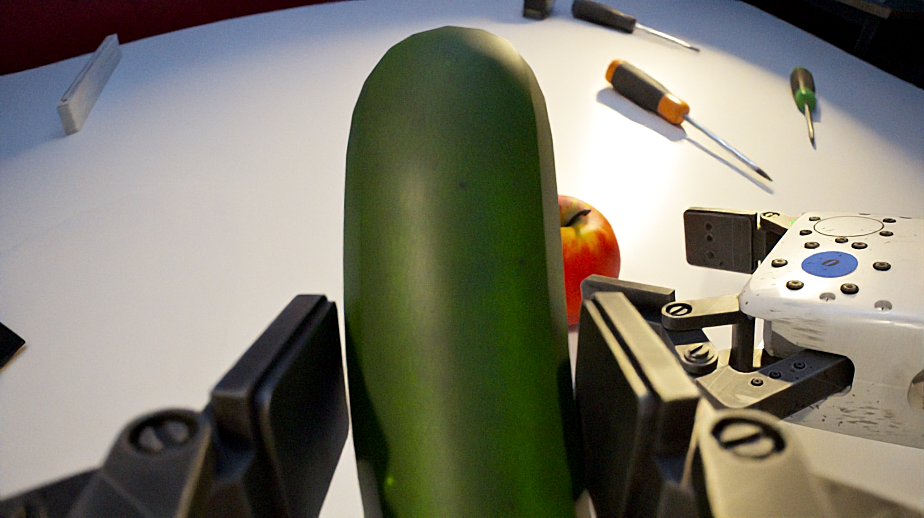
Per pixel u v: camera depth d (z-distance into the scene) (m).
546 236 0.092
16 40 0.633
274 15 0.695
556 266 0.094
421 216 0.087
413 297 0.083
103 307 0.268
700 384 0.137
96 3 0.663
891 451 0.212
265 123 0.438
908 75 1.281
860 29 1.525
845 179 0.427
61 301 0.268
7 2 0.598
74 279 0.283
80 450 0.199
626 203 0.368
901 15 0.813
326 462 0.083
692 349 0.147
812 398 0.126
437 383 0.079
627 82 0.493
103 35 0.701
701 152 0.436
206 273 0.296
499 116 0.092
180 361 0.246
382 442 0.079
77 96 0.431
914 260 0.127
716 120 0.492
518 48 0.603
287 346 0.073
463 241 0.085
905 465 0.206
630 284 0.186
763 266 0.163
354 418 0.087
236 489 0.053
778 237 0.220
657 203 0.371
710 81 0.577
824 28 1.491
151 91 0.497
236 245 0.316
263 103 0.468
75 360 0.238
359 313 0.088
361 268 0.090
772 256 0.168
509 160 0.091
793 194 0.396
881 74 0.749
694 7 0.890
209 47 0.596
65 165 0.385
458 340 0.080
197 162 0.388
